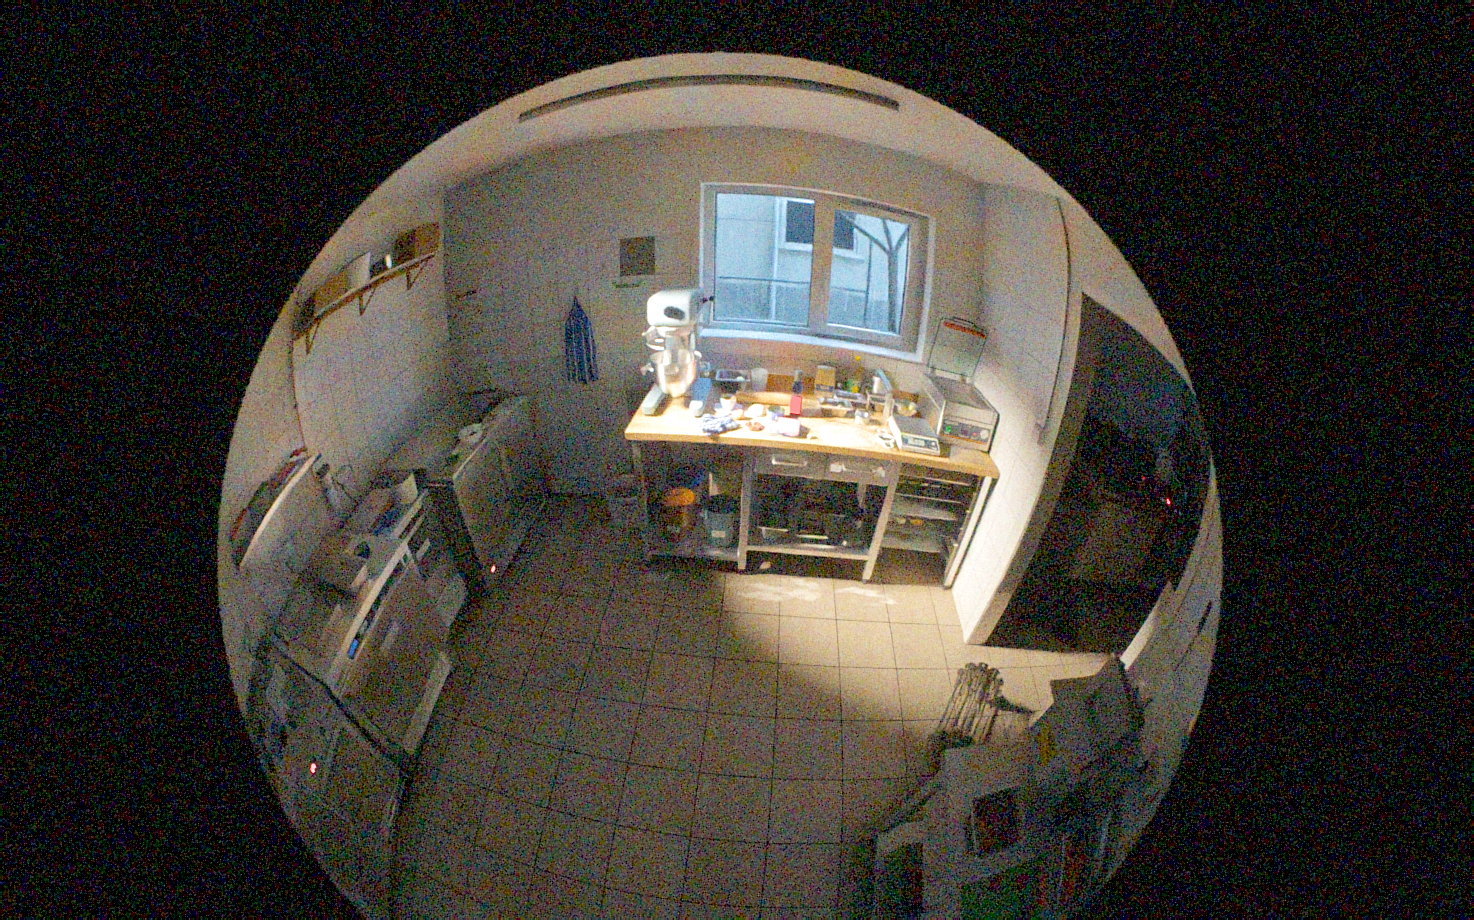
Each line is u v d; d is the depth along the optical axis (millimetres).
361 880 764
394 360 1940
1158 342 518
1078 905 396
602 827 1623
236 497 734
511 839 1514
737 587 2645
